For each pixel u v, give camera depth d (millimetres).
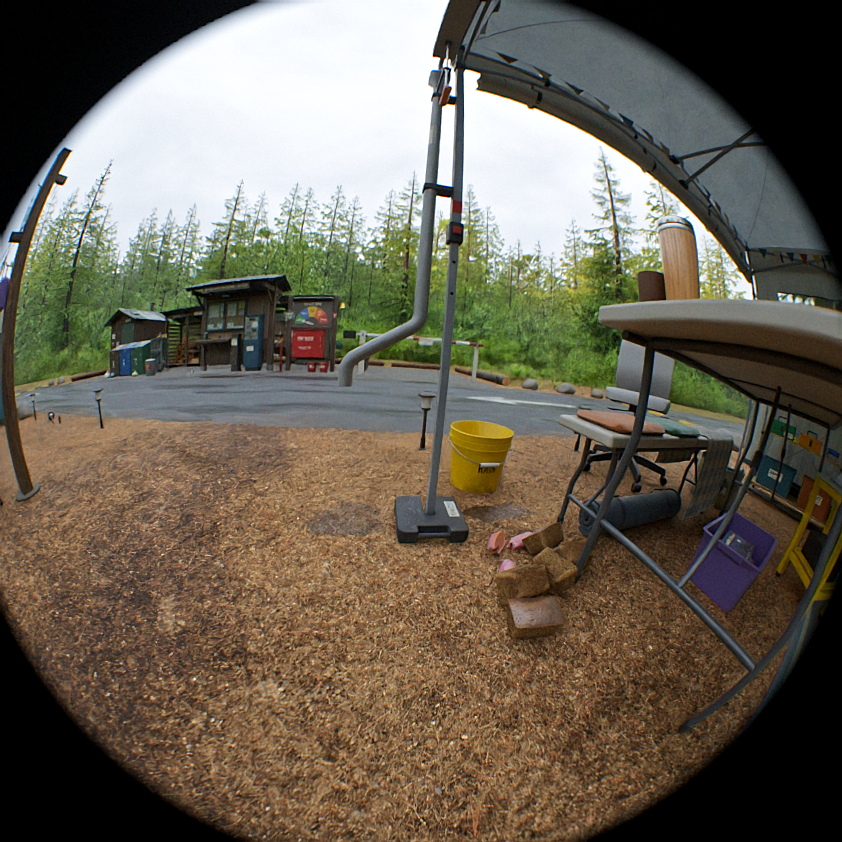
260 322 6229
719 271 10816
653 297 364
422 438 1682
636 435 487
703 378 9622
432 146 569
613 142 567
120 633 233
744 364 293
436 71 415
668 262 281
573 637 445
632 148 550
